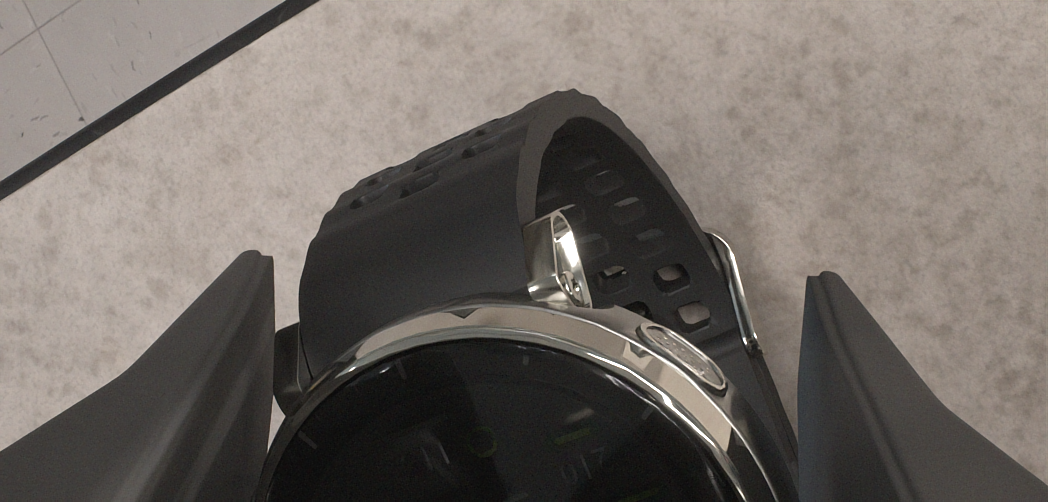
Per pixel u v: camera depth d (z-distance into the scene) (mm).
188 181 225
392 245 159
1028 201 195
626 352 143
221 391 146
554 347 143
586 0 206
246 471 157
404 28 213
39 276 234
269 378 167
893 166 199
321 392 150
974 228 198
